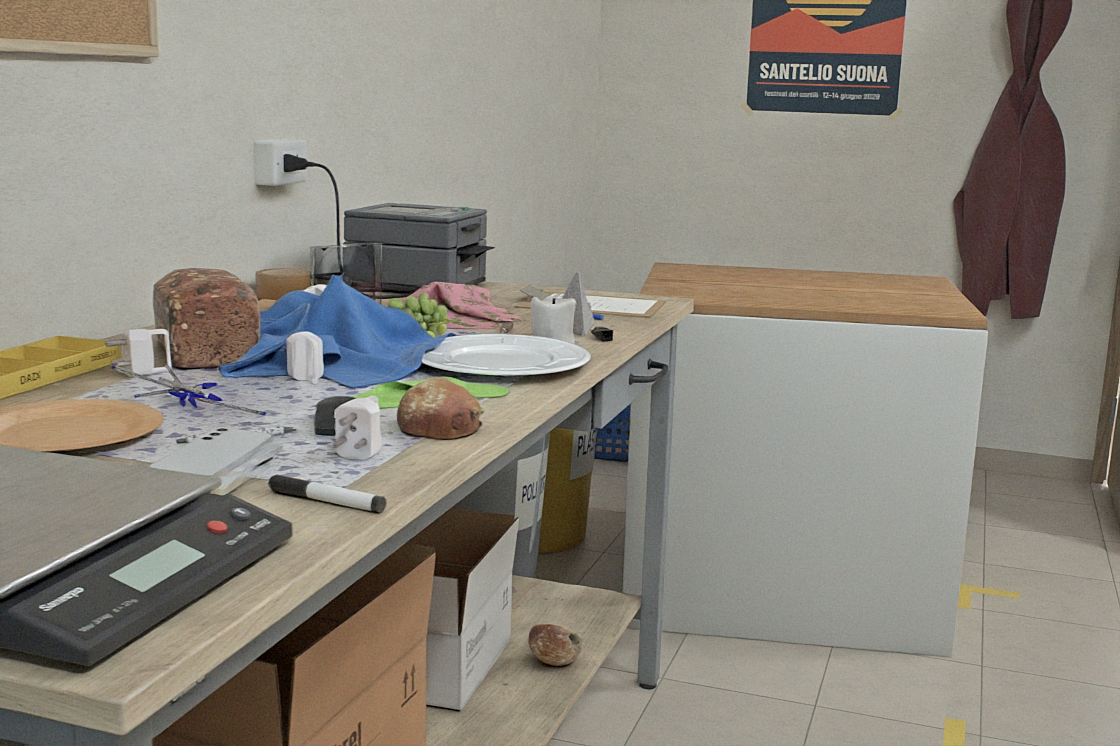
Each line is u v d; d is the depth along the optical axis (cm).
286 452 144.1
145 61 206.4
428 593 194.4
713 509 287.4
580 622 252.8
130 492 113.5
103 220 200.5
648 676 267.0
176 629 98.4
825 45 416.6
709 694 266.7
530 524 303.2
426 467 140.4
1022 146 392.5
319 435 151.1
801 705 263.2
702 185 439.6
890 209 420.9
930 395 274.3
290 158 241.2
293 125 252.3
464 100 332.8
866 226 424.6
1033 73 391.6
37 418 154.1
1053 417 418.0
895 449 278.2
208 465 128.7
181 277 186.8
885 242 423.7
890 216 421.4
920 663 284.0
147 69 207.1
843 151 421.9
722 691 268.2
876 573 285.2
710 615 293.3
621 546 349.2
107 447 143.9
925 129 412.1
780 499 284.6
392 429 154.6
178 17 213.5
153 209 212.3
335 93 267.1
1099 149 396.7
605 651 240.8
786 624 291.1
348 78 271.9
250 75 236.0
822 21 415.4
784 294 295.3
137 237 209.0
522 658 236.5
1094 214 401.1
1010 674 279.9
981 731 254.8
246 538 111.0
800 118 424.2
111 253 203.2
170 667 92.3
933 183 414.8
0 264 180.3
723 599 292.0
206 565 105.0
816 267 432.9
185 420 155.8
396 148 297.4
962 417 274.4
